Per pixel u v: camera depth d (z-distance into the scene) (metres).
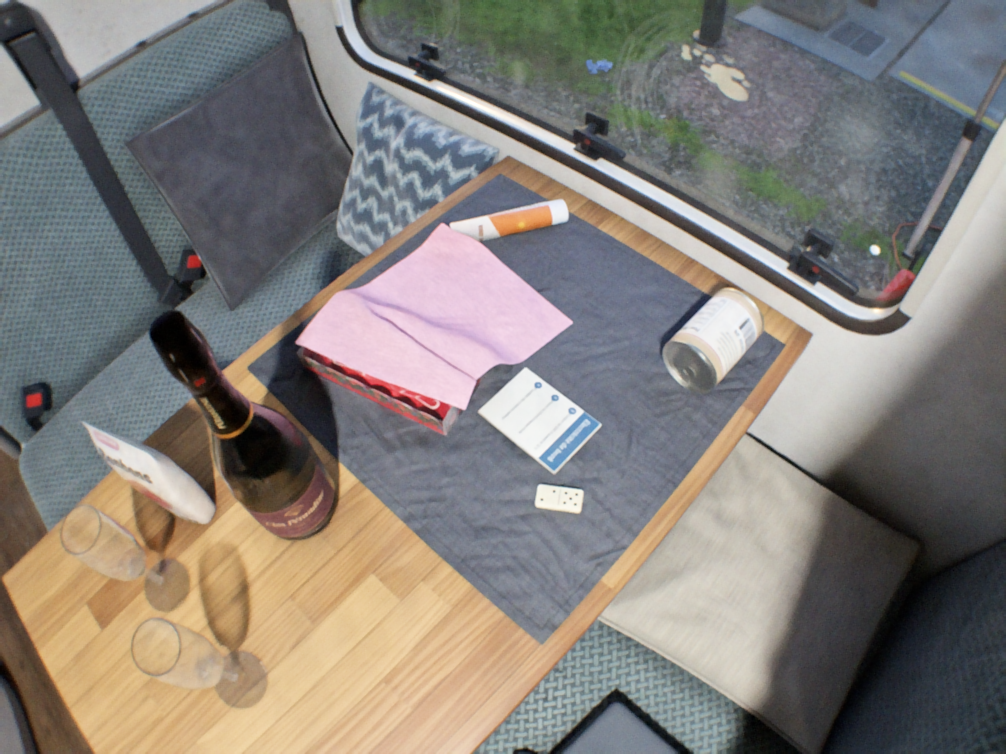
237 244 1.150
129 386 1.113
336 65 1.174
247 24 1.057
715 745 0.770
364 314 0.768
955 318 0.623
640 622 0.804
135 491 0.696
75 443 1.045
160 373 1.127
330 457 0.721
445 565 0.652
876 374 0.769
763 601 0.799
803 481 0.916
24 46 0.797
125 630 0.602
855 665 0.769
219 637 0.605
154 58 0.959
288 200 1.208
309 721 0.561
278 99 1.137
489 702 0.575
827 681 0.738
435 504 0.688
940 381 0.692
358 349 0.760
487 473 0.707
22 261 0.937
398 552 0.660
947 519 0.820
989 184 0.492
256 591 0.634
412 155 1.030
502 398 0.751
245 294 1.205
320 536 0.669
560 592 0.633
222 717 0.557
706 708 0.802
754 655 0.758
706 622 0.786
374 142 1.089
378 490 0.697
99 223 1.035
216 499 0.692
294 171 1.207
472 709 0.571
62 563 0.641
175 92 1.023
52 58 0.831
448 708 0.571
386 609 0.626
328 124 1.244
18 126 0.877
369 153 1.099
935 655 0.685
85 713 0.546
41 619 0.601
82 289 1.074
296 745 0.546
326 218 1.282
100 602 0.618
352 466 0.713
